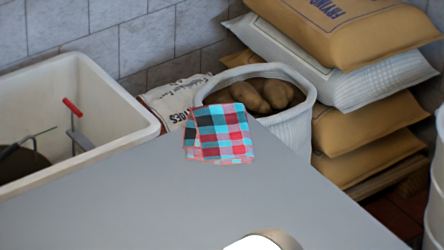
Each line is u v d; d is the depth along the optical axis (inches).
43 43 144.78
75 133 134.68
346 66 139.54
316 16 142.73
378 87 145.84
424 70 149.57
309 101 139.87
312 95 140.52
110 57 152.39
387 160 154.03
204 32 160.02
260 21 152.54
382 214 156.67
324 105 148.11
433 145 160.87
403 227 154.96
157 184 108.36
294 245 64.86
